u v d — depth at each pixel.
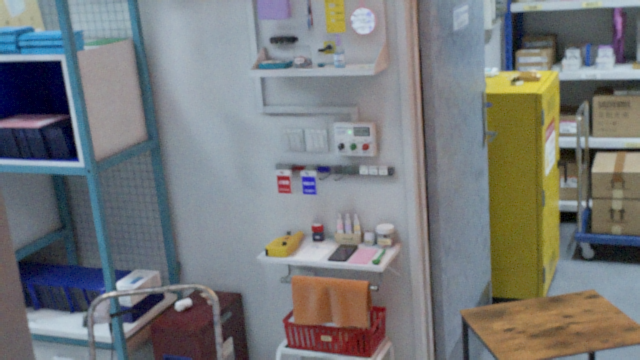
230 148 3.224
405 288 3.117
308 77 3.010
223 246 3.375
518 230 4.127
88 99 2.953
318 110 3.020
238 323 3.389
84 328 3.216
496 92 3.968
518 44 5.529
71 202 3.570
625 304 4.217
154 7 3.165
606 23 5.334
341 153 3.012
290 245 3.041
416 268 3.061
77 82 2.849
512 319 2.827
